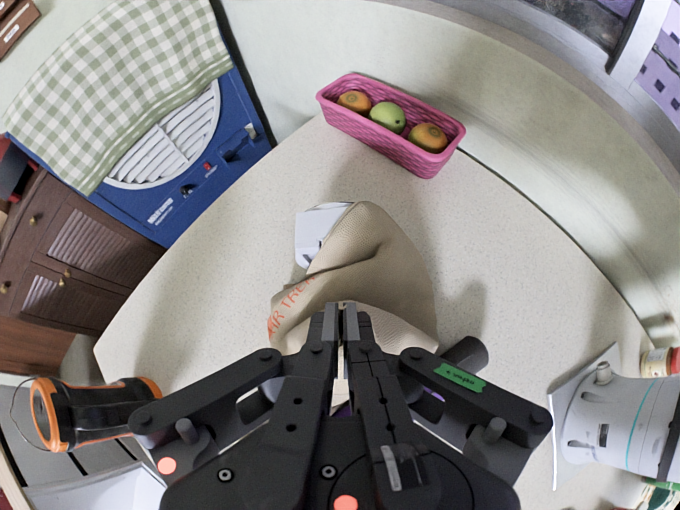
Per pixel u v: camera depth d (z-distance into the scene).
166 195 0.749
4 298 0.389
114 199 0.587
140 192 0.656
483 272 0.298
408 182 0.361
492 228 0.319
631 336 0.206
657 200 0.128
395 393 0.059
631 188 0.162
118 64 0.353
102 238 0.763
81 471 0.329
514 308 0.274
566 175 0.253
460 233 0.322
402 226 0.337
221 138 0.785
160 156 0.645
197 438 0.051
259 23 0.454
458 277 0.301
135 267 0.993
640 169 0.137
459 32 0.224
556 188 0.282
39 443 0.258
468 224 0.326
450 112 0.349
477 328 0.274
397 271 0.237
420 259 0.270
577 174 0.235
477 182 0.349
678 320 0.122
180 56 0.461
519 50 0.187
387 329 0.154
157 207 0.744
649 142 0.123
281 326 0.255
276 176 0.395
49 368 0.945
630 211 0.179
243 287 0.331
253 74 0.692
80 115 0.353
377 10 0.272
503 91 0.248
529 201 0.346
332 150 0.401
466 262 0.307
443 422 0.065
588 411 0.162
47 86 0.230
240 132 0.813
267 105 0.816
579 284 0.265
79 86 0.304
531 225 0.311
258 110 0.907
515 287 0.284
